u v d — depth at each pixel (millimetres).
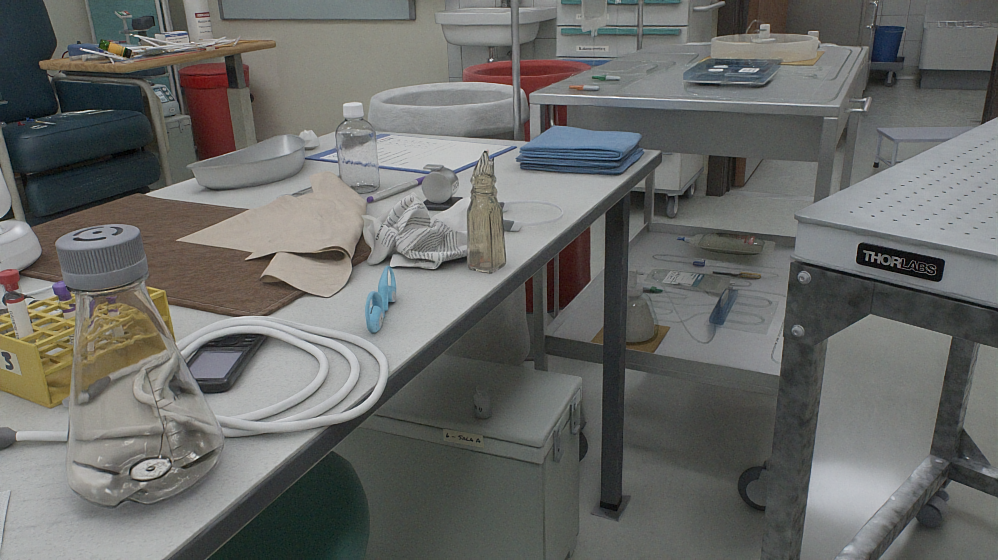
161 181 4207
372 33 4328
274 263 924
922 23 6614
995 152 1205
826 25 4512
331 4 4345
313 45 4517
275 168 1340
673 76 1690
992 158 1173
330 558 865
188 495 562
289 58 4618
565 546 1535
